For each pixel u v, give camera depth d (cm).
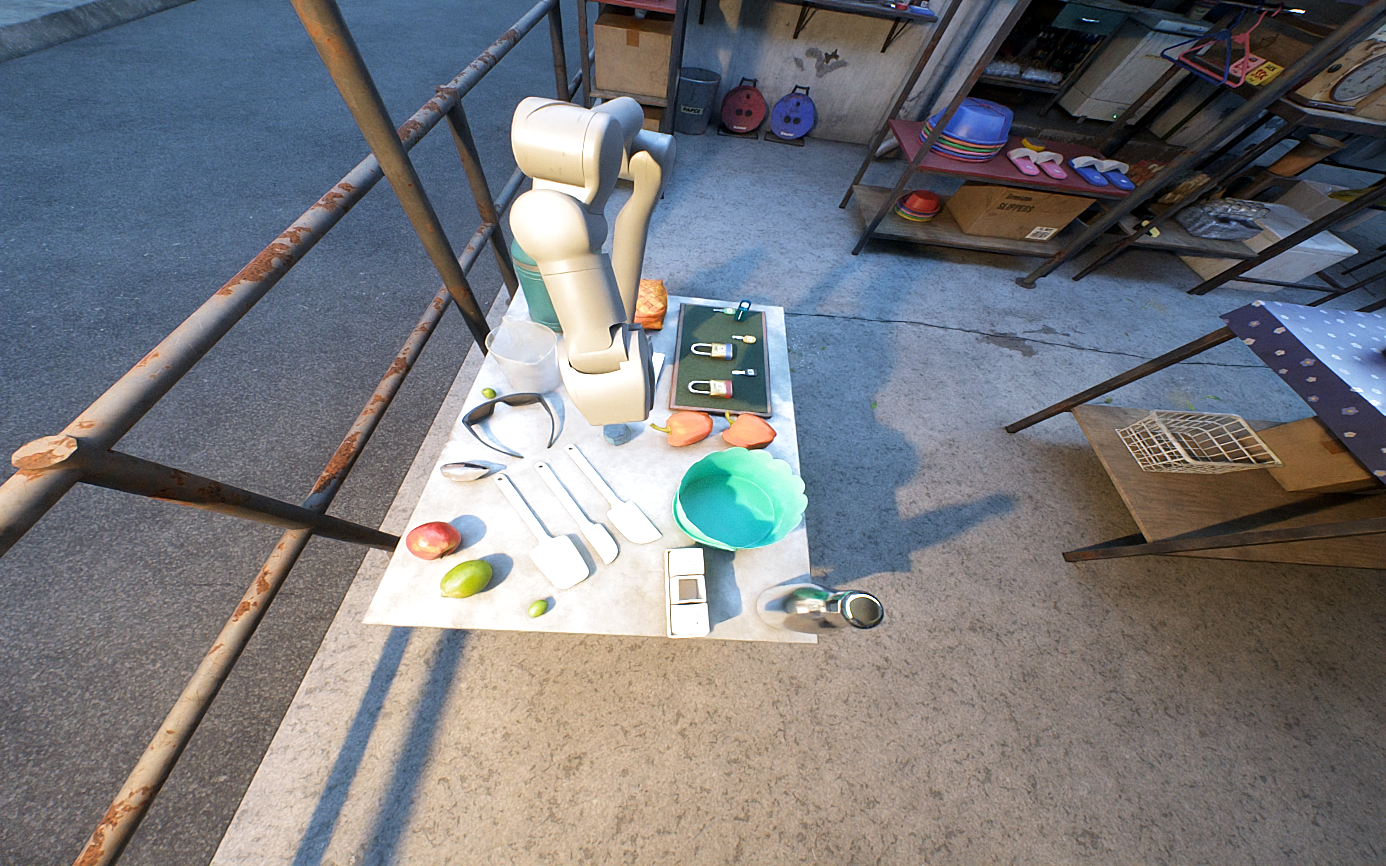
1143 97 188.3
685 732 96.9
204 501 56.1
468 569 58.0
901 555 127.5
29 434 119.2
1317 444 124.0
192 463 119.7
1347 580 140.0
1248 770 105.2
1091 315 212.0
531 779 89.4
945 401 166.4
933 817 93.2
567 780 89.9
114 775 83.0
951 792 96.1
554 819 86.3
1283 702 115.4
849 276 207.9
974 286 215.1
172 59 259.9
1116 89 279.6
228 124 224.4
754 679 104.5
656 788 90.8
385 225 190.5
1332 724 113.6
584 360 42.2
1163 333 210.0
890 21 240.2
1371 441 78.6
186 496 53.7
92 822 79.2
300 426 129.8
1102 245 254.8
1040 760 101.5
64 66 240.1
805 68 262.8
